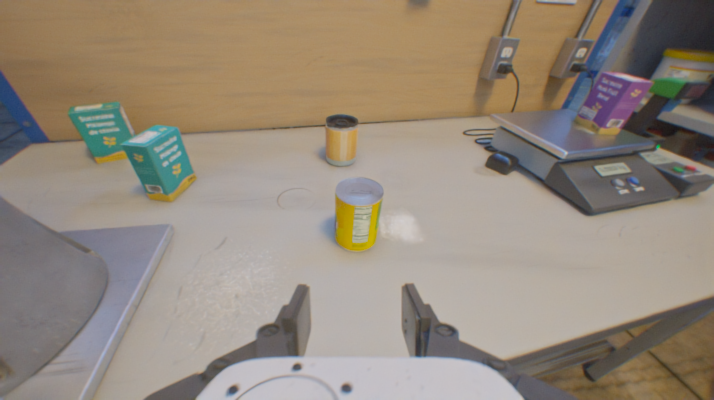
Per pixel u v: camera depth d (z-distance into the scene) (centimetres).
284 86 76.9
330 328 34.3
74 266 32.4
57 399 25.9
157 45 64.2
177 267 40.8
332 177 62.7
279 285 39.1
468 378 8.1
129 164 63.6
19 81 61.8
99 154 62.4
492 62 83.8
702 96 102.3
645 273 43.7
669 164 64.4
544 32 86.8
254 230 47.8
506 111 102.3
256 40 68.5
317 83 78.7
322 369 8.6
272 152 71.3
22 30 57.0
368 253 44.6
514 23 82.6
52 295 29.1
